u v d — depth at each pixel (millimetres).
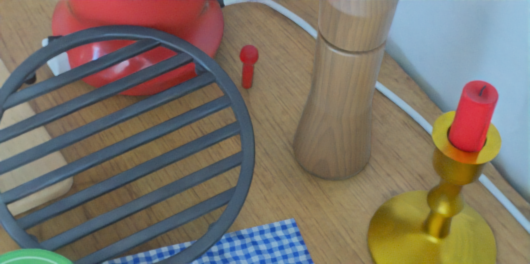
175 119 685
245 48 745
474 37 729
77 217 682
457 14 737
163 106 753
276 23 822
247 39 807
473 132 589
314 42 811
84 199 658
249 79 763
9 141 707
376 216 695
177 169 715
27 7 811
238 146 734
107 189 662
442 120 615
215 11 781
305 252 677
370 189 717
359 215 701
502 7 690
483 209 713
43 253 501
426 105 775
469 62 745
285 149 735
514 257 689
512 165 744
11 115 723
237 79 777
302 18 828
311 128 696
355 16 608
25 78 688
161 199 664
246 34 811
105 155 670
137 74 694
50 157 701
